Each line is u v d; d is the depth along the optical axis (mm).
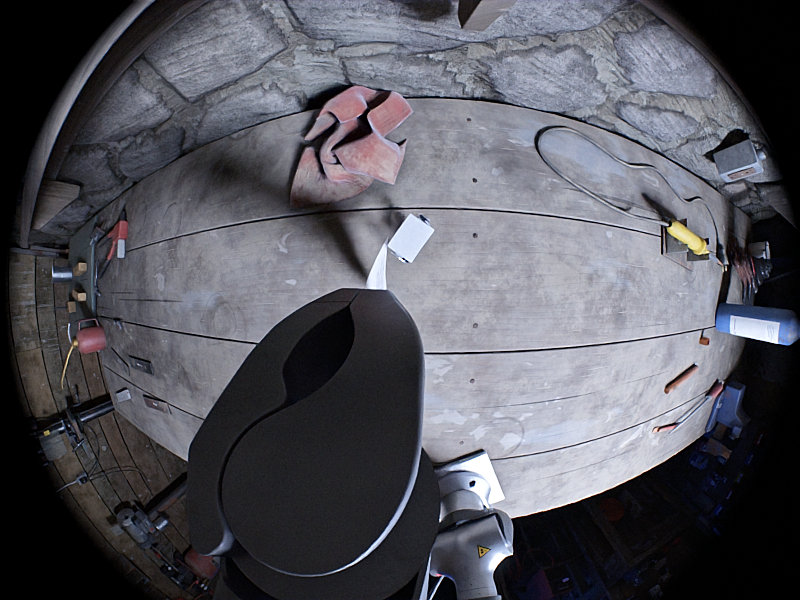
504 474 292
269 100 249
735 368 231
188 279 307
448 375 288
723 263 211
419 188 276
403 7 123
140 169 279
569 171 259
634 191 250
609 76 157
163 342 322
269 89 232
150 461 954
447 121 267
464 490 264
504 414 286
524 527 1093
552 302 273
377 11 128
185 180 298
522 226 270
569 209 264
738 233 210
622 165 249
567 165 259
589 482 284
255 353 70
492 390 285
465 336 283
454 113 265
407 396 59
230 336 306
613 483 281
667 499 614
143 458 895
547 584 549
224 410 50
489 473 284
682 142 188
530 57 170
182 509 1044
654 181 244
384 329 84
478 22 98
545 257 271
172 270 310
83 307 369
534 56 166
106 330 350
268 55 162
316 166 273
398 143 274
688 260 236
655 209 248
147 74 100
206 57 125
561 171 261
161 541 605
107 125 117
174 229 305
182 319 313
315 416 53
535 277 273
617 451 277
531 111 256
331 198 282
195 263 304
